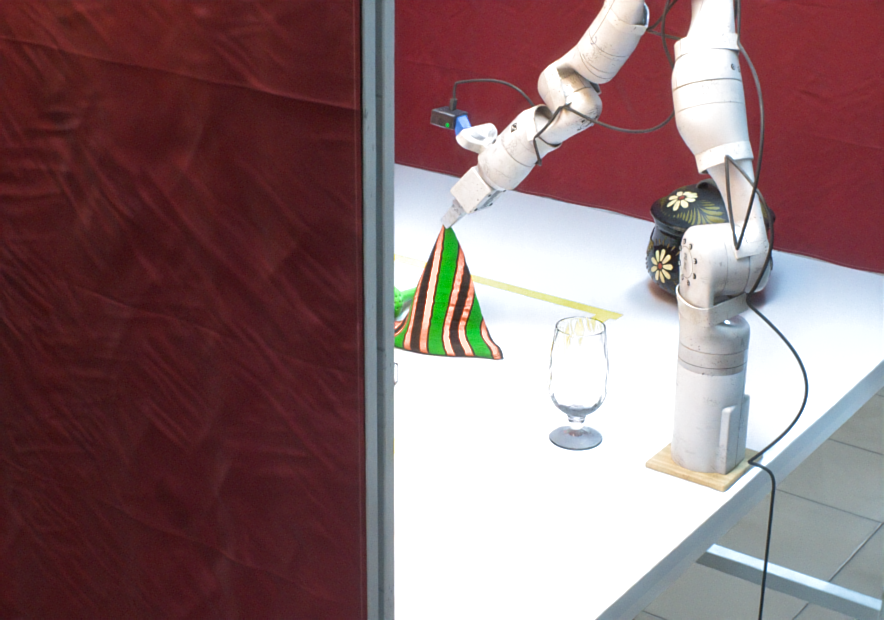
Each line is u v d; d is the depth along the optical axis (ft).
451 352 8.139
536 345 8.298
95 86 4.617
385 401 4.471
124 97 4.559
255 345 4.573
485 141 7.902
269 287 4.463
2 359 5.287
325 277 4.323
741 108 6.737
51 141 4.836
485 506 6.733
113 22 4.492
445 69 10.724
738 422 6.933
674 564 6.480
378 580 4.701
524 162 7.768
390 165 4.235
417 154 11.070
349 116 4.106
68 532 5.383
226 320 4.590
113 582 5.324
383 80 4.129
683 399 6.906
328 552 4.640
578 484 6.919
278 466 4.667
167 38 4.407
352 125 4.108
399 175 10.944
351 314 4.315
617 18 7.118
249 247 4.466
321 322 4.378
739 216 6.758
